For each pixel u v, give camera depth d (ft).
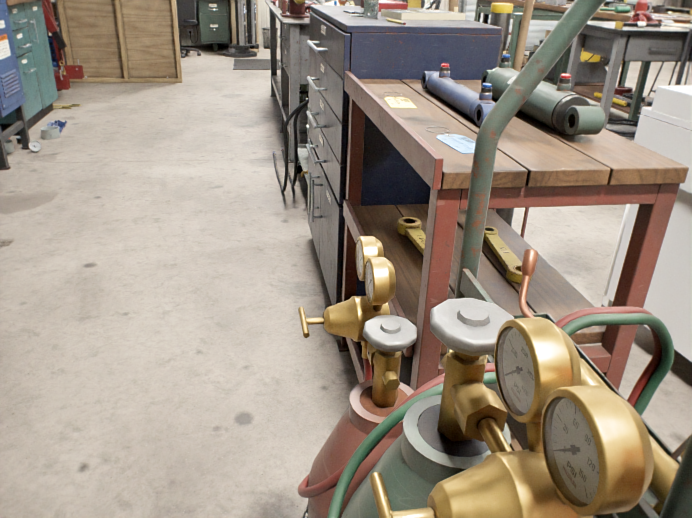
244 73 22.908
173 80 20.622
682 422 5.705
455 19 6.302
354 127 5.523
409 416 1.543
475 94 4.119
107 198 10.530
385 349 2.087
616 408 0.871
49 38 21.715
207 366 6.254
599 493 0.844
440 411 1.470
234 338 6.736
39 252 8.528
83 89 19.137
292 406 5.731
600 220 10.346
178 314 7.155
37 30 14.921
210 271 8.174
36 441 5.210
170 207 10.243
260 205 10.465
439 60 5.645
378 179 6.078
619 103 15.860
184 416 5.557
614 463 0.830
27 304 7.248
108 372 6.110
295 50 11.803
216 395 5.840
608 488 0.832
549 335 1.044
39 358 6.284
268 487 4.835
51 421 5.440
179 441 5.266
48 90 15.584
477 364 1.370
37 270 8.039
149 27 20.034
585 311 1.867
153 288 7.701
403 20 6.017
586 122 3.579
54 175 11.543
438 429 1.494
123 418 5.506
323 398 5.852
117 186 11.101
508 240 5.224
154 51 20.386
